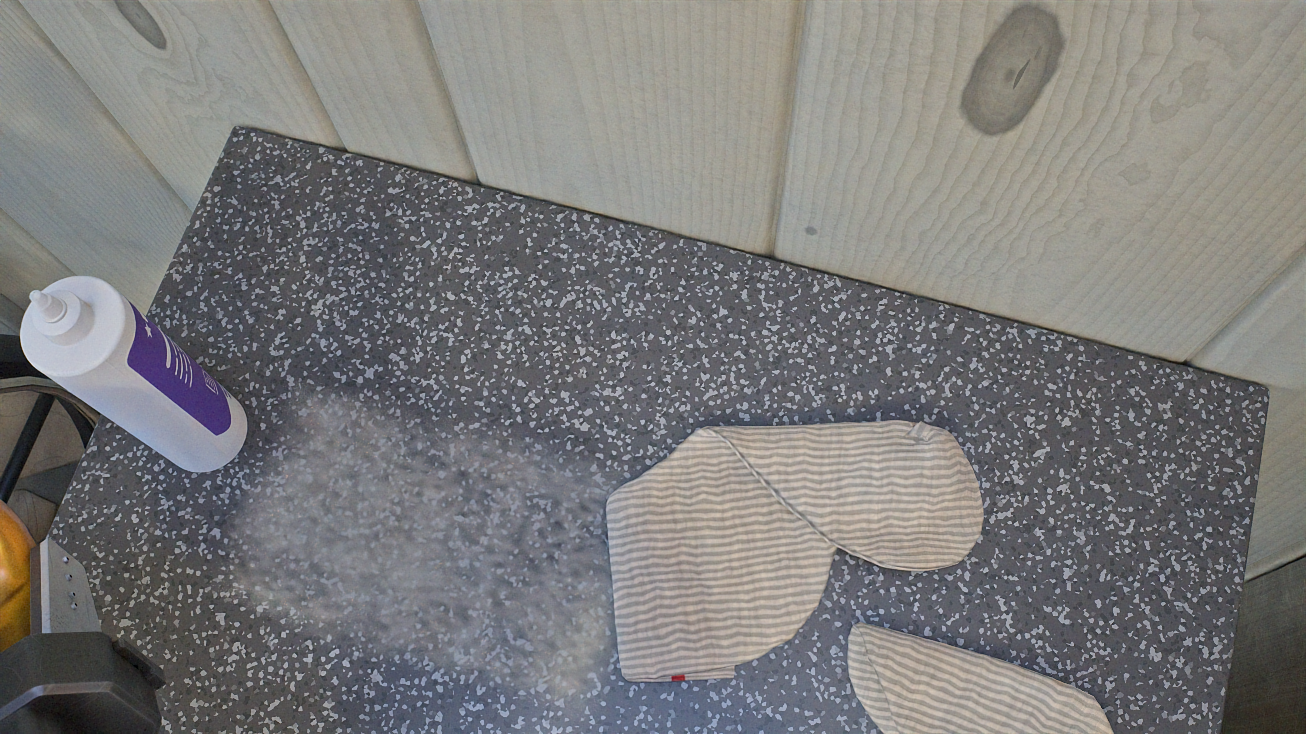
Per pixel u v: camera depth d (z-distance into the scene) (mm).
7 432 1578
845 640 587
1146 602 588
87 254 1043
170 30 618
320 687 588
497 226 667
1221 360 617
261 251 667
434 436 628
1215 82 425
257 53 614
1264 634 880
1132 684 575
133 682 378
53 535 617
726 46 493
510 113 597
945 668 567
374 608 600
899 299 645
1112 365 629
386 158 687
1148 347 628
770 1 458
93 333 492
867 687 575
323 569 607
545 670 587
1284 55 402
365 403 636
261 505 619
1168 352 626
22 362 1195
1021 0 417
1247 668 894
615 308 649
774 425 624
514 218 669
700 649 577
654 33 499
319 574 606
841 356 636
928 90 481
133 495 623
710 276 653
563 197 667
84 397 513
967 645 584
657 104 550
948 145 513
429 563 606
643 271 655
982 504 605
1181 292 566
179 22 607
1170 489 606
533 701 582
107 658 372
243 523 616
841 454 597
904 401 626
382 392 637
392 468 623
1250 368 616
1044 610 589
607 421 628
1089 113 464
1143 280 567
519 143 623
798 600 590
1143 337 620
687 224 654
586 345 642
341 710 584
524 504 615
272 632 597
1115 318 610
